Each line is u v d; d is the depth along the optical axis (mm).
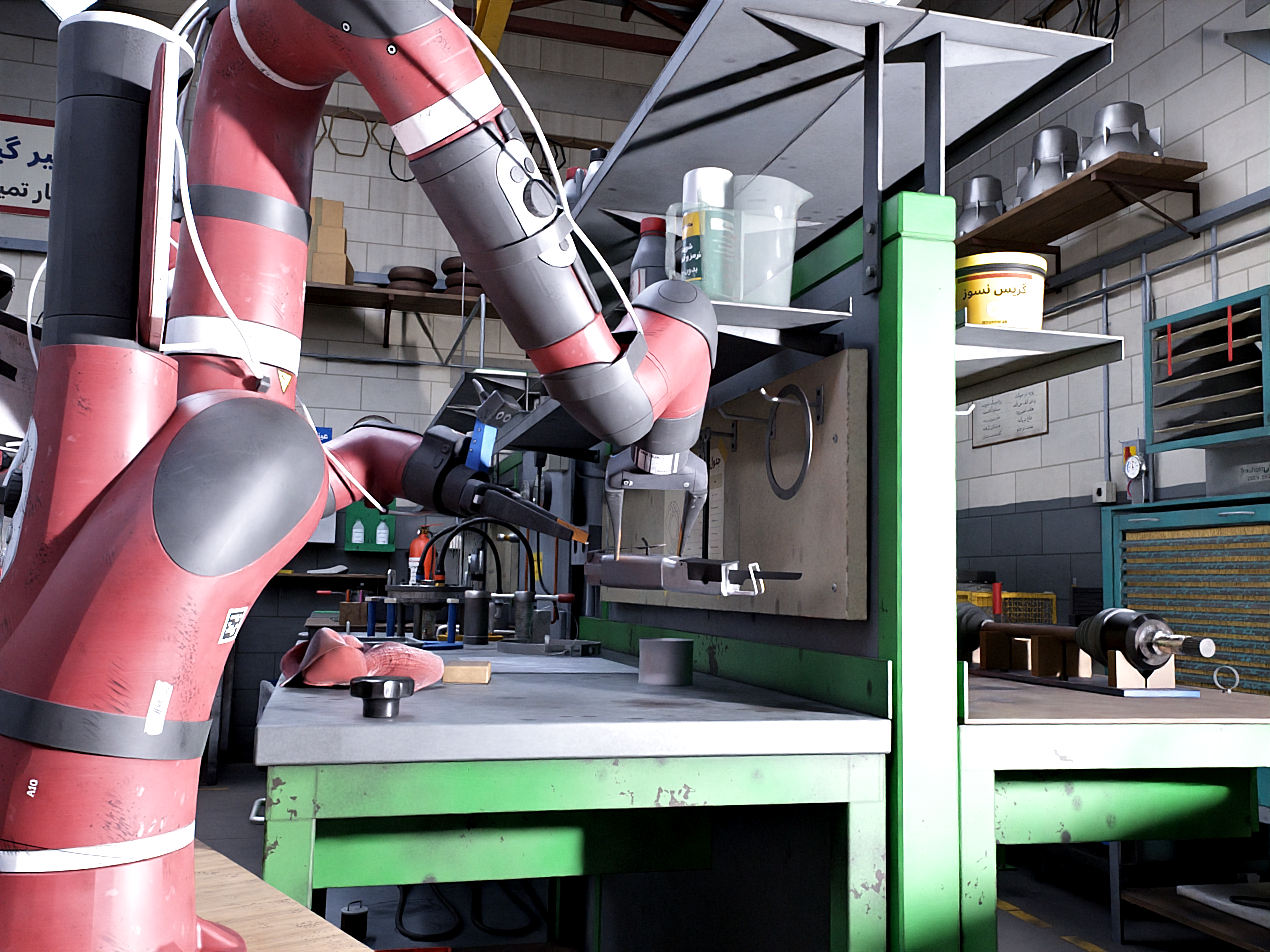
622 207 1920
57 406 699
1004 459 5456
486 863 1359
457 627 3221
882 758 1184
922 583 1197
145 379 719
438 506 1448
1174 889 3420
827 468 1301
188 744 704
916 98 1478
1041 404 5184
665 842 1419
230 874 959
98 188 714
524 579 3241
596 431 1022
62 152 722
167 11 6462
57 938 646
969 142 1608
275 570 756
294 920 833
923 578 1198
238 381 907
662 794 1119
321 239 6194
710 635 1726
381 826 1331
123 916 666
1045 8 5297
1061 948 3294
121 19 725
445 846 1348
